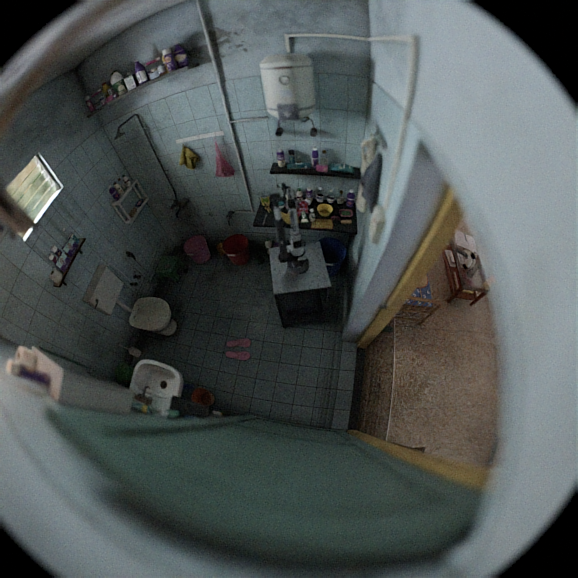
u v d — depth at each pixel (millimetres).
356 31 607
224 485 309
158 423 608
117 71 847
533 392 127
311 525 199
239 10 536
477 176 265
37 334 1162
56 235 1284
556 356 102
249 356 2348
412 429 1784
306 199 2006
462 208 597
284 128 1465
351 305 1921
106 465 212
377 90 812
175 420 757
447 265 2389
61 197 1231
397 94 573
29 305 1080
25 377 452
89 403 714
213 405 2157
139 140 1589
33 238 1045
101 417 401
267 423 1614
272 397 2145
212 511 200
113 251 2043
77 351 1628
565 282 97
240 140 1614
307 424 1983
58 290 1393
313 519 218
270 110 1121
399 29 288
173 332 2551
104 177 1660
